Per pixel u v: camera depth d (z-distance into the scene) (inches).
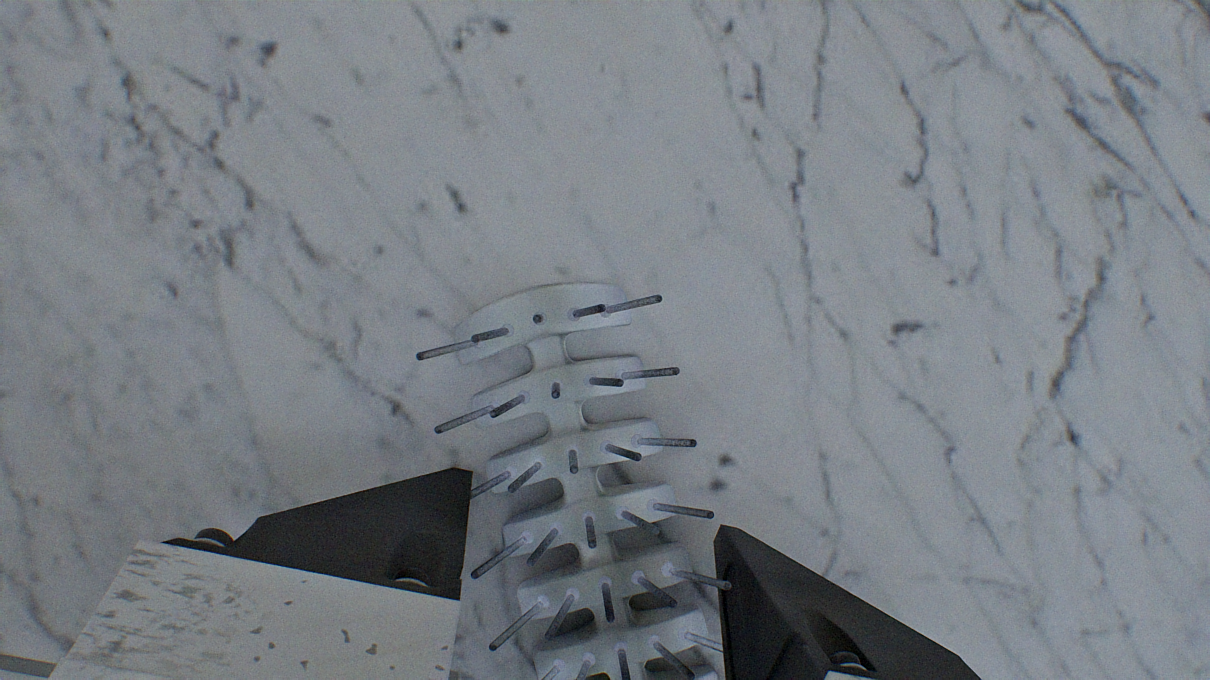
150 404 7.68
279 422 7.75
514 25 7.77
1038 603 8.25
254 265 7.70
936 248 8.07
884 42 7.98
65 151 7.56
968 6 8.02
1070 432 8.21
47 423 7.63
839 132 7.98
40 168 7.55
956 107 8.04
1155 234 8.20
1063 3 8.07
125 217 7.61
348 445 7.80
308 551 5.19
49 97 7.54
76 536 7.68
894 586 8.16
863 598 8.14
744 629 6.70
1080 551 8.26
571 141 7.83
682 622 7.72
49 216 7.57
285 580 4.72
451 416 7.85
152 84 7.59
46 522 7.66
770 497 8.05
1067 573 8.26
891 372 8.09
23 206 7.55
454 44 7.74
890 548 8.14
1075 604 8.27
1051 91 8.09
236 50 7.62
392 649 4.54
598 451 7.50
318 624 4.54
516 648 7.95
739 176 7.94
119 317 7.64
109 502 7.69
